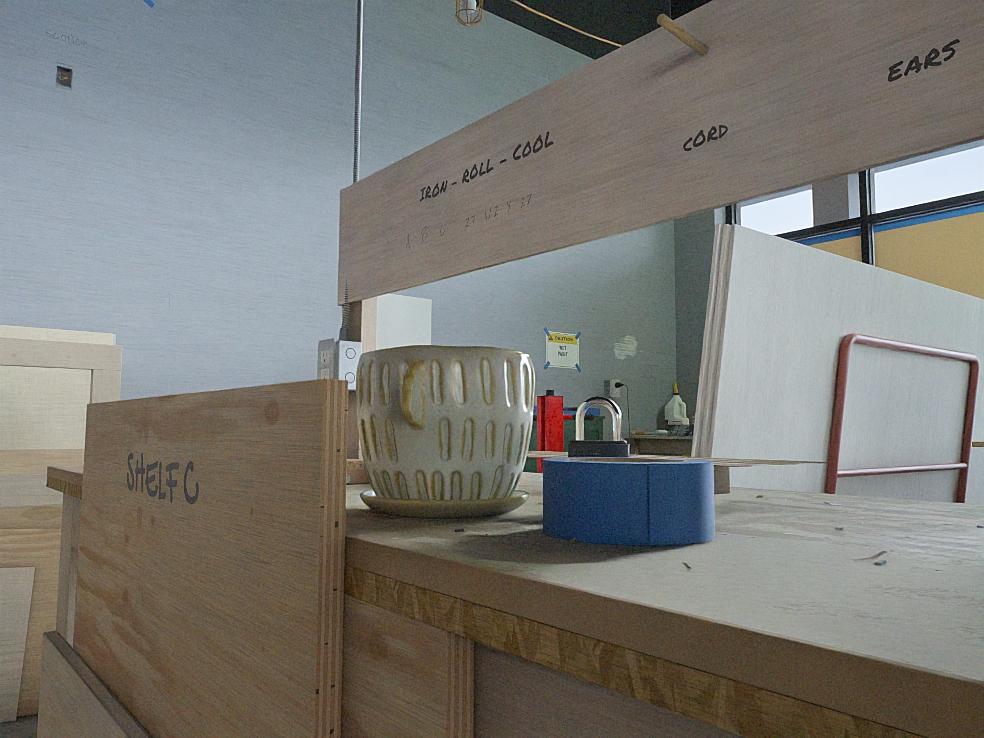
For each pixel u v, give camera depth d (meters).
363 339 1.604
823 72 0.818
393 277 1.490
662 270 5.328
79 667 0.911
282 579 0.509
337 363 1.562
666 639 0.286
